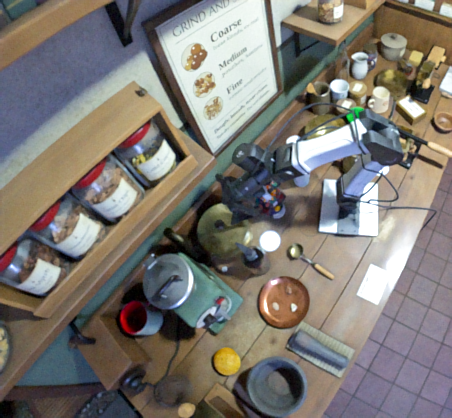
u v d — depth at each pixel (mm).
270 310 670
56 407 678
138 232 387
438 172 1012
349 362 577
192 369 529
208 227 722
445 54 1499
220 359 539
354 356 589
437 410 924
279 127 1079
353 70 1348
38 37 175
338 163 1039
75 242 297
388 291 718
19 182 256
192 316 504
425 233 1659
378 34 1663
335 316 668
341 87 1230
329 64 1302
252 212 692
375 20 1613
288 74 1037
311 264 776
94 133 327
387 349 1177
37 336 230
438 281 1436
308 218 883
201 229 717
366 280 741
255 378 491
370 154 657
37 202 243
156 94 563
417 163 1041
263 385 500
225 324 617
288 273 753
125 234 374
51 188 260
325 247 815
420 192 954
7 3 157
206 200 823
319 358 576
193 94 649
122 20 422
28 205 237
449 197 1837
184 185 458
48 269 265
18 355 198
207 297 541
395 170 1020
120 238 366
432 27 1445
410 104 1201
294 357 583
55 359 407
